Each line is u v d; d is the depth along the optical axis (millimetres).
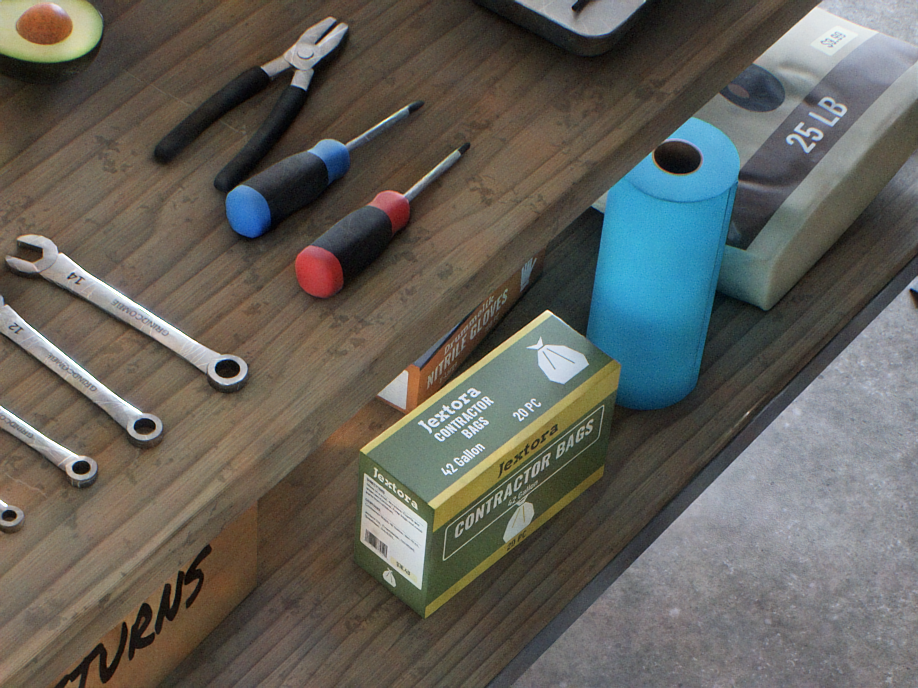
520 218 1735
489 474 2252
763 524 2724
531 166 1764
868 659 2631
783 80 2624
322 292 1663
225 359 1632
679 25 1858
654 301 2381
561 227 1777
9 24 1753
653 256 2338
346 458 2436
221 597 2287
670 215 2296
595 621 2635
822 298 2600
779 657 2624
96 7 1827
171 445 1600
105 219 1708
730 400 2512
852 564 2701
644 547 2463
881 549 2715
